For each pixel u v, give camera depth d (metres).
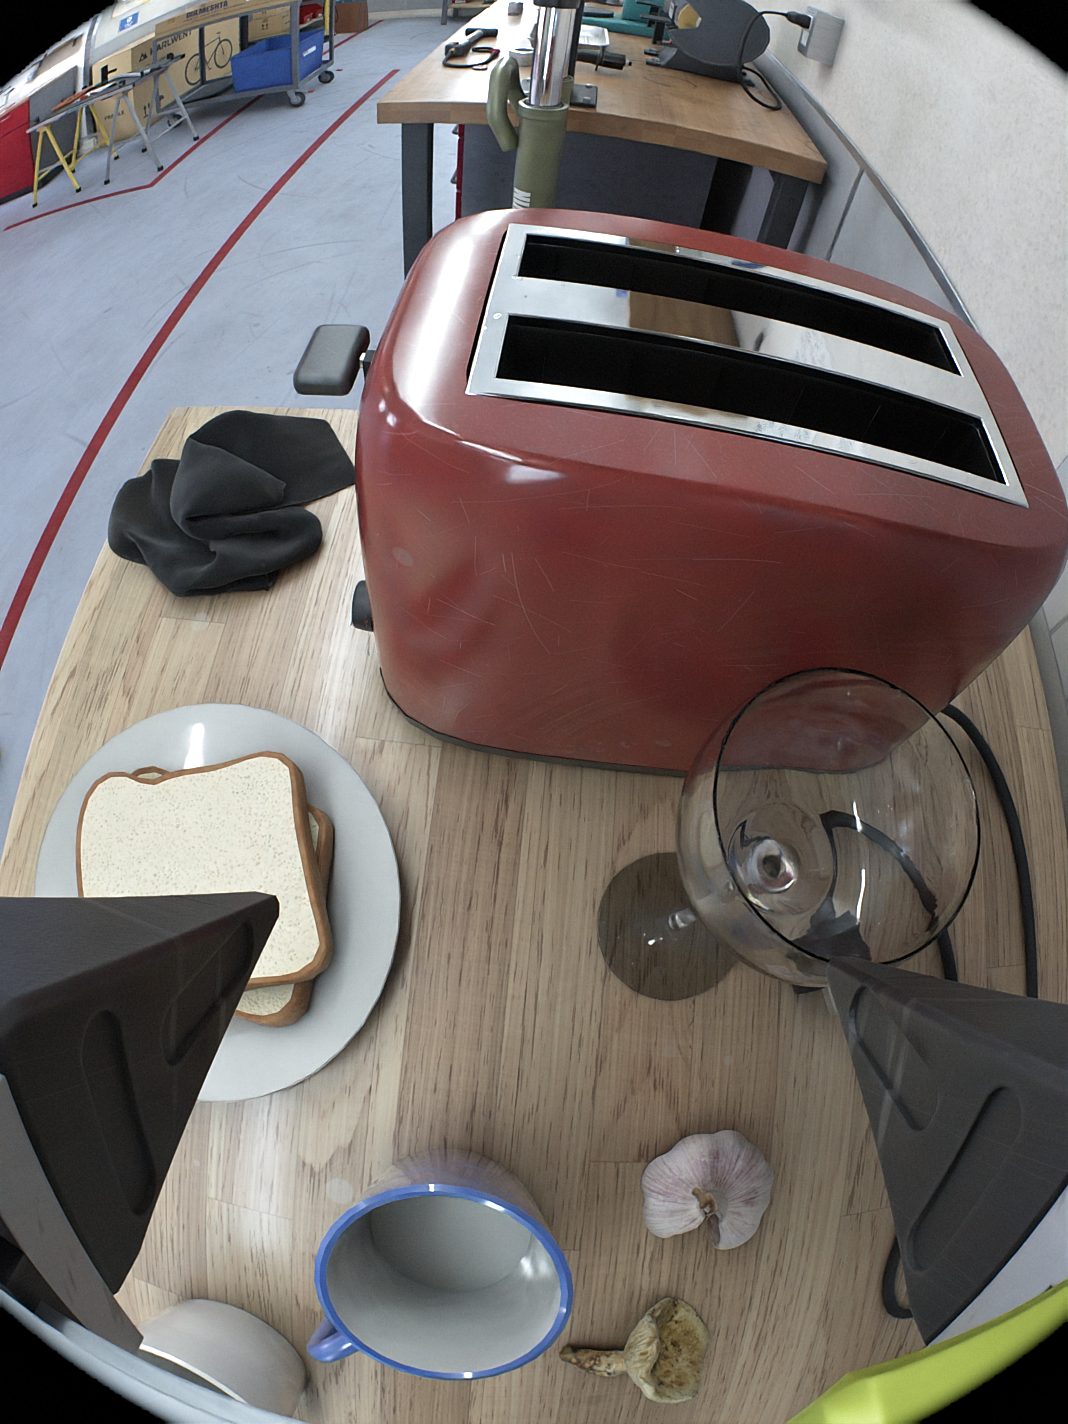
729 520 0.190
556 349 0.219
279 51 2.348
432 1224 0.249
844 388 0.217
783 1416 0.198
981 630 0.218
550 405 0.192
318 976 0.289
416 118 0.750
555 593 0.222
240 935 0.079
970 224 0.469
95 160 2.570
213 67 3.026
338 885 0.307
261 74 2.482
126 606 0.366
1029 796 0.365
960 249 0.496
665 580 0.211
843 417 0.229
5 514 1.474
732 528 0.192
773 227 0.884
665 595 0.217
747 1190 0.238
